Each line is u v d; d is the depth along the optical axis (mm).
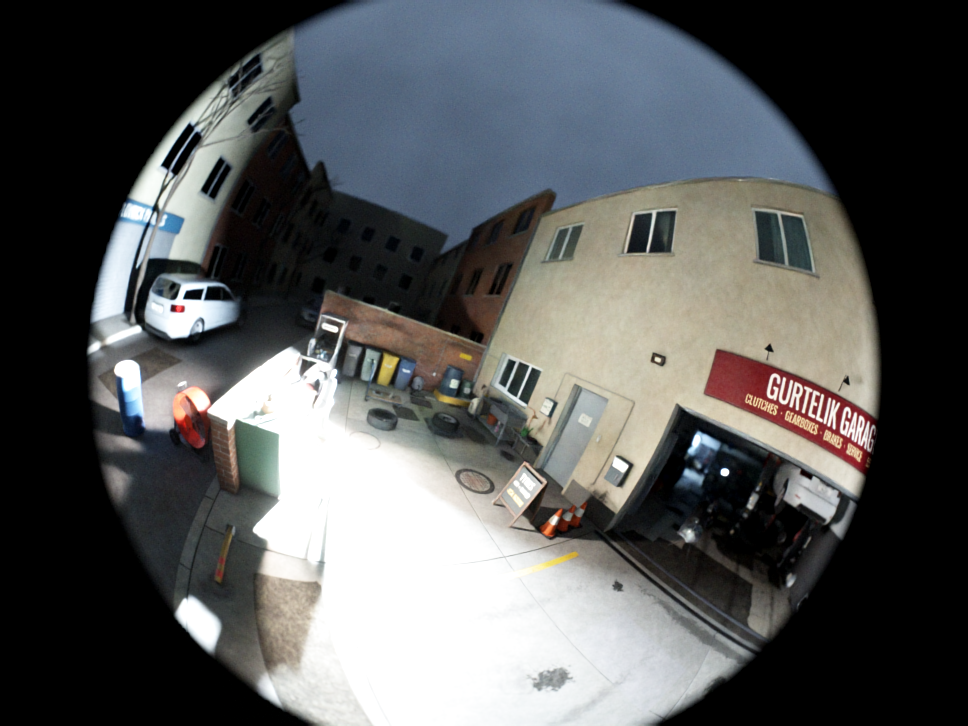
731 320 2415
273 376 2363
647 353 3713
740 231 2140
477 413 7199
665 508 4759
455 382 7685
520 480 3293
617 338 4338
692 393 2850
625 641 1088
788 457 1298
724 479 7492
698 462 11162
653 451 3159
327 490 2262
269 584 823
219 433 1214
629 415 3731
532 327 6732
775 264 1581
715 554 2590
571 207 6499
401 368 6836
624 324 4260
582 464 4233
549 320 6202
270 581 855
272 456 1628
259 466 1571
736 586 1376
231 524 988
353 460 3059
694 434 9770
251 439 1500
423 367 7745
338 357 6066
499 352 7817
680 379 3081
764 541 2643
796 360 1342
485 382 8028
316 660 437
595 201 5598
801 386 1206
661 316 3586
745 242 2086
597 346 4718
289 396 2056
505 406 6498
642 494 4063
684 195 3156
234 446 1391
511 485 3356
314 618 799
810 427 950
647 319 3832
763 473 3028
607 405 4173
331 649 607
